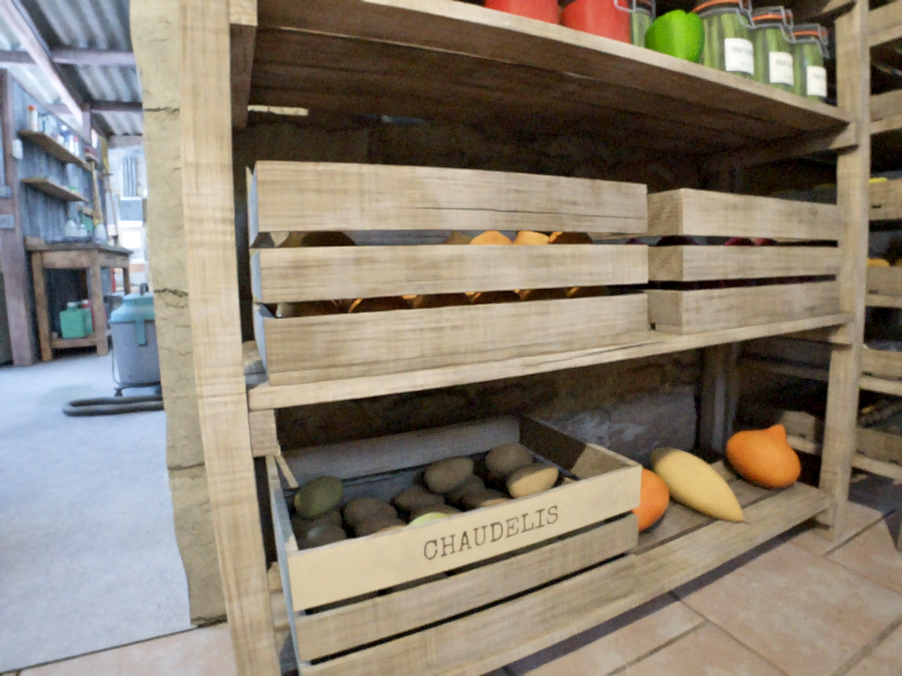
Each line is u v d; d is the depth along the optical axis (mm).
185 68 358
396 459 793
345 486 764
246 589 410
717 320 666
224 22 366
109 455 1453
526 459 793
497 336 513
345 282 443
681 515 844
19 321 2989
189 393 697
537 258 526
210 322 383
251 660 416
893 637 622
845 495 869
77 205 4207
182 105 360
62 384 2465
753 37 756
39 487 1211
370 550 474
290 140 727
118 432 1678
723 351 1114
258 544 412
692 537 769
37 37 3760
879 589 722
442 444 825
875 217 841
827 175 1302
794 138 876
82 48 4158
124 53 4311
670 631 683
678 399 1158
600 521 647
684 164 1100
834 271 802
